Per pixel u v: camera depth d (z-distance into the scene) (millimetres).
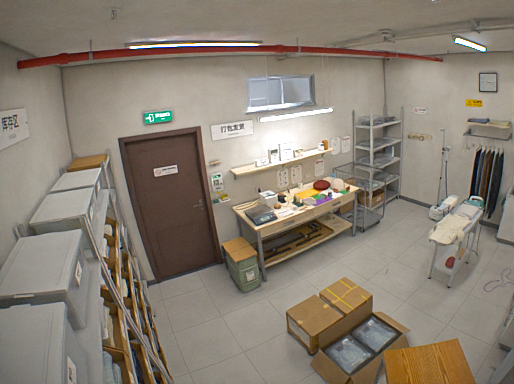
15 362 230
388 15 1538
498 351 1385
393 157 4921
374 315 2174
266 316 2468
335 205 3667
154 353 1373
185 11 1209
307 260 3501
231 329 2260
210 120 3249
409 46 3129
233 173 3494
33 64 1159
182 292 2800
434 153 4441
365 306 2127
